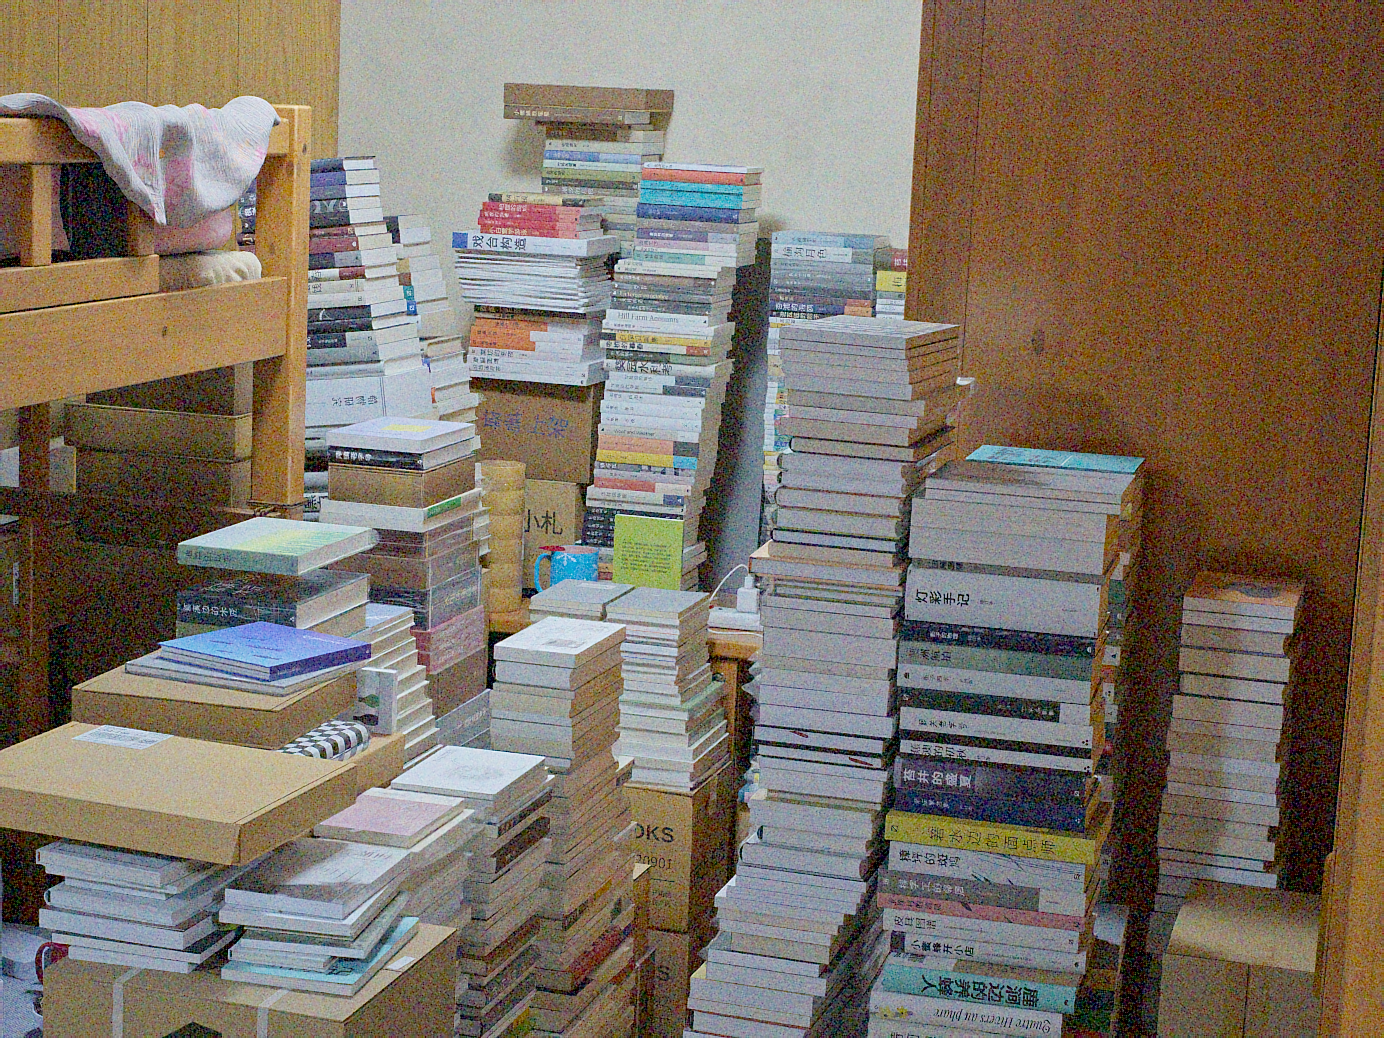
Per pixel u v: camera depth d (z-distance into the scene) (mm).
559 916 3762
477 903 3449
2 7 5823
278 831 2991
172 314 3800
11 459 4581
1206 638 3105
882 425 2835
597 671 3811
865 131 5361
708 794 4866
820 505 2867
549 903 3763
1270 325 3255
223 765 3132
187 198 3746
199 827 2918
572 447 5312
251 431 4462
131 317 3683
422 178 5652
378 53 5638
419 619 4317
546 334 5262
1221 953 2850
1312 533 3276
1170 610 3343
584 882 3835
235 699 3322
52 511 4313
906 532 2886
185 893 2990
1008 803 2865
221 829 2909
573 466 5317
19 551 4451
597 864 3888
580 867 3819
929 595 2846
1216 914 2987
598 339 5335
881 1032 2877
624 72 5488
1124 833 3403
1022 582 2823
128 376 3690
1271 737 3091
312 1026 2829
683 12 5433
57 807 2977
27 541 4442
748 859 2930
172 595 4478
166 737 3240
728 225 5132
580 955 3844
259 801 2994
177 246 3933
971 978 2855
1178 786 3137
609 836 3926
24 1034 3947
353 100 5671
